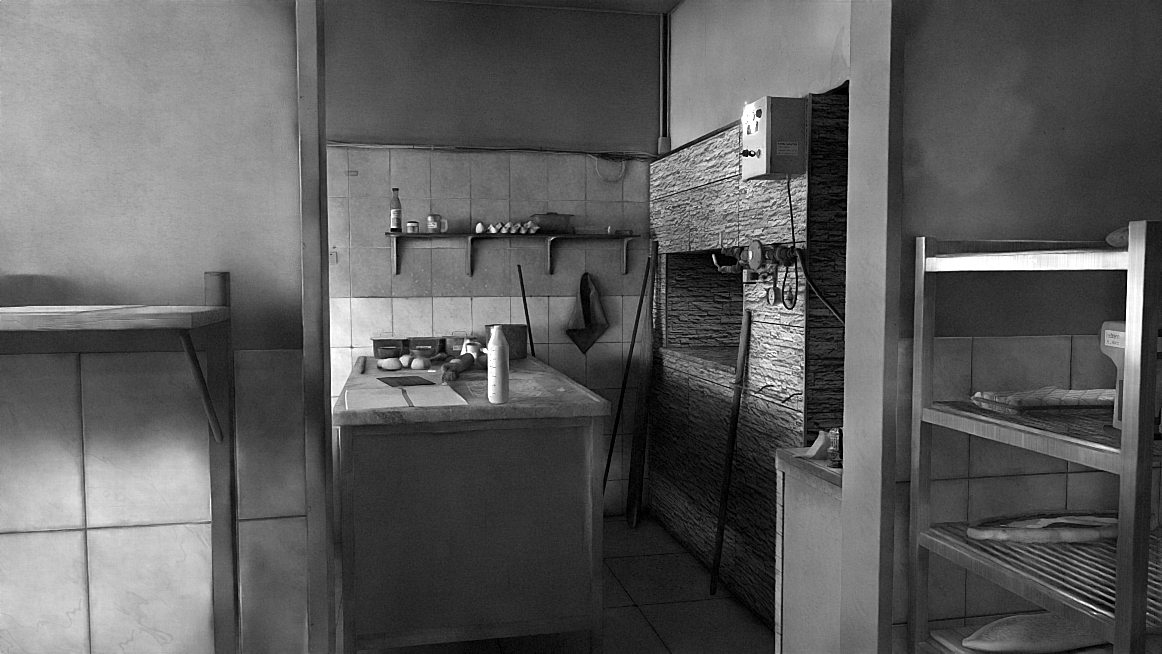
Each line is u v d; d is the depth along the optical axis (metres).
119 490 1.263
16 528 1.237
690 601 3.569
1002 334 1.561
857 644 1.602
